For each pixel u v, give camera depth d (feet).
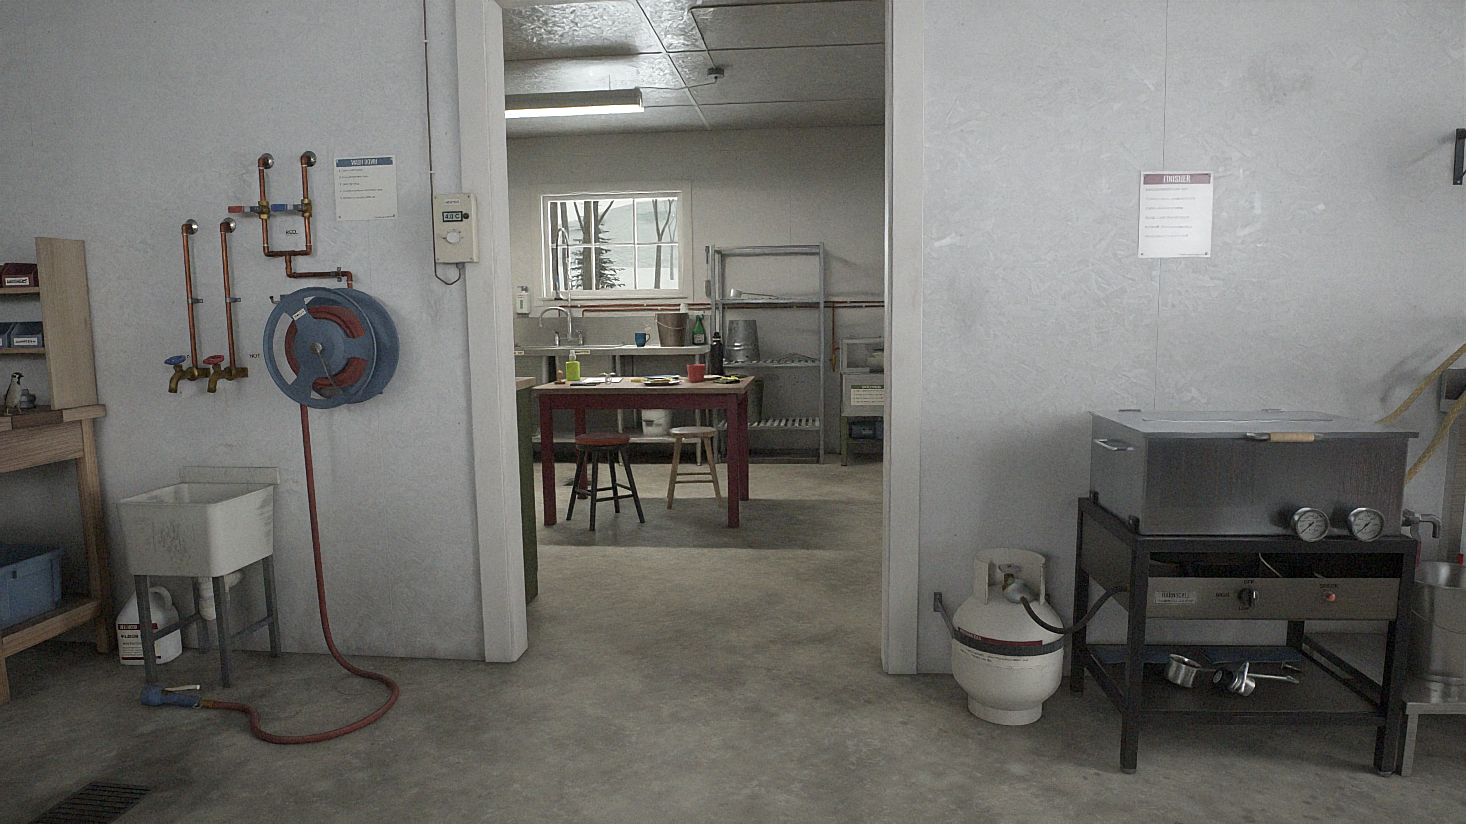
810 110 20.062
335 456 9.191
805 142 21.940
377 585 9.325
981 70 8.068
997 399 8.426
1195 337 8.167
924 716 7.879
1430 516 6.655
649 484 18.946
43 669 9.000
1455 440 7.783
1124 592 6.889
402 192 8.766
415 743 7.466
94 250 9.189
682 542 14.087
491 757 7.226
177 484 9.256
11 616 8.490
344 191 8.814
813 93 18.492
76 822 6.196
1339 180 7.861
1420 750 6.962
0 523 9.728
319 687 8.614
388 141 8.716
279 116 8.798
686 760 7.158
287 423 9.201
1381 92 7.728
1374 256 7.910
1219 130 7.917
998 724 7.691
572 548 13.797
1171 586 6.598
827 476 19.601
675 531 14.809
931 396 8.486
